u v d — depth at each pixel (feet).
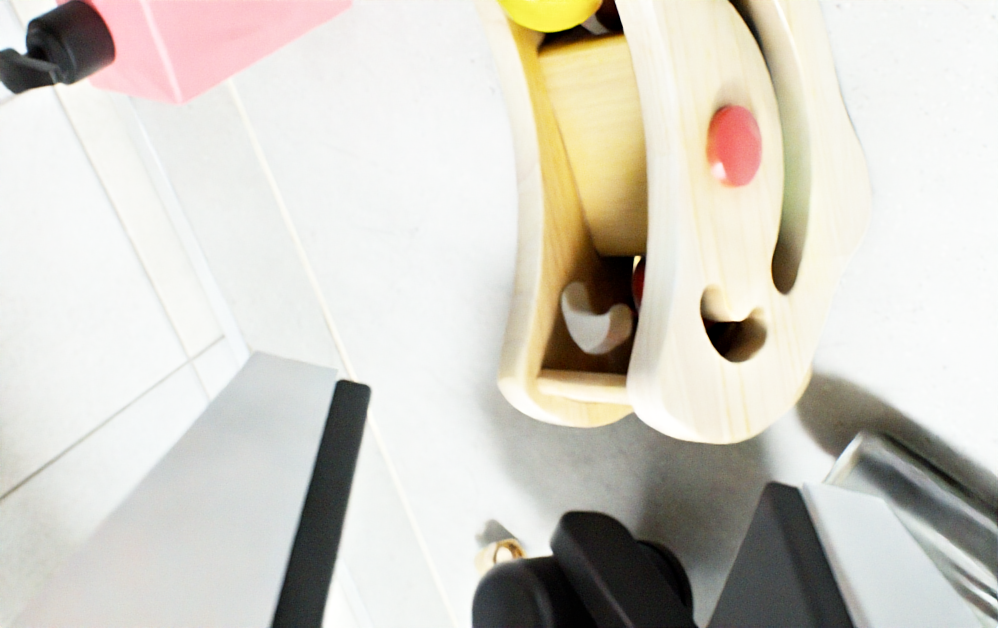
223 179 2.645
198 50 2.001
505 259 2.370
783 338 1.607
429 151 2.337
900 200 1.746
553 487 2.698
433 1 2.113
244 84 2.601
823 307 1.673
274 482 0.174
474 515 2.982
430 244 2.496
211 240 2.641
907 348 1.881
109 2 1.936
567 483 2.655
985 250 1.707
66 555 2.559
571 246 1.649
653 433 2.376
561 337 1.638
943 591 0.197
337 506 0.177
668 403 1.439
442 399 2.788
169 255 2.647
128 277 2.583
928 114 1.648
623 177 1.593
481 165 2.265
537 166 1.607
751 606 0.211
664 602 2.247
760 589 0.209
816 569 0.196
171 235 2.645
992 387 1.824
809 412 2.083
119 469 2.623
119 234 2.556
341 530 0.173
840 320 1.932
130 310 2.595
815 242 1.655
